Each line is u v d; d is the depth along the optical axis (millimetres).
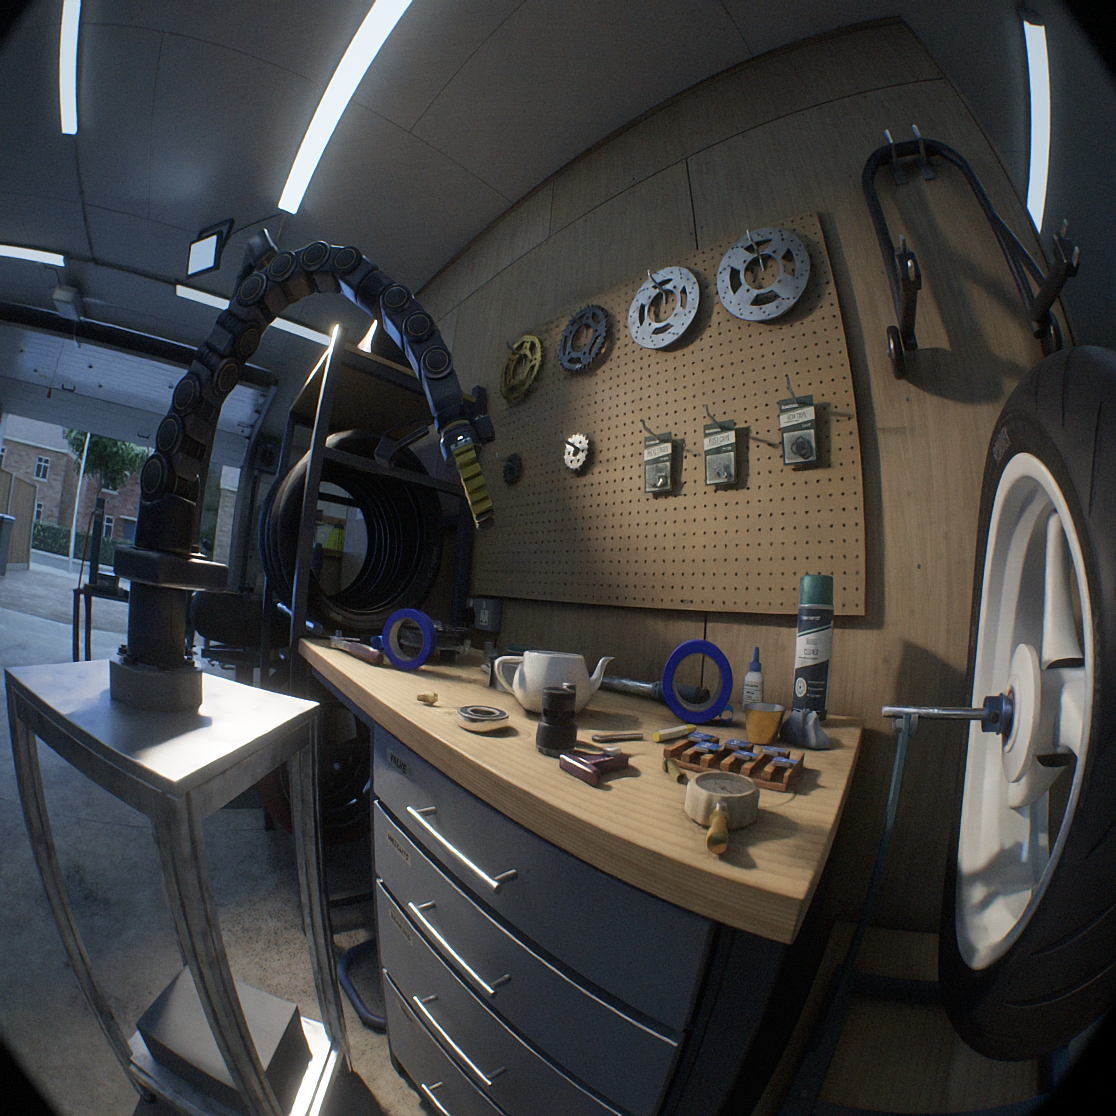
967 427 507
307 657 962
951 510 529
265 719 505
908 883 461
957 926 216
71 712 263
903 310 478
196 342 2616
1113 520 79
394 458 512
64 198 814
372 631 1290
